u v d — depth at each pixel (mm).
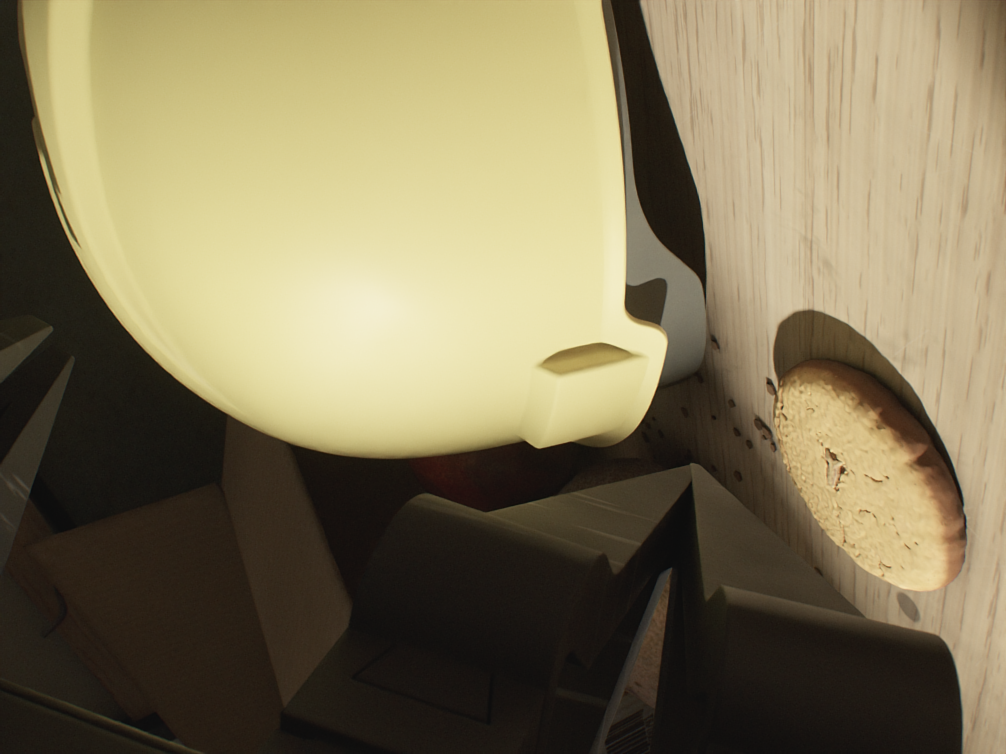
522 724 77
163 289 247
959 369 201
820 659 78
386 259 230
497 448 447
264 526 521
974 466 210
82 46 234
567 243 241
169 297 247
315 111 216
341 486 611
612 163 235
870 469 230
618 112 237
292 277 230
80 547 641
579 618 87
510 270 240
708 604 94
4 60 605
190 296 242
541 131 228
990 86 163
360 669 81
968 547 225
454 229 230
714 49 238
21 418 236
